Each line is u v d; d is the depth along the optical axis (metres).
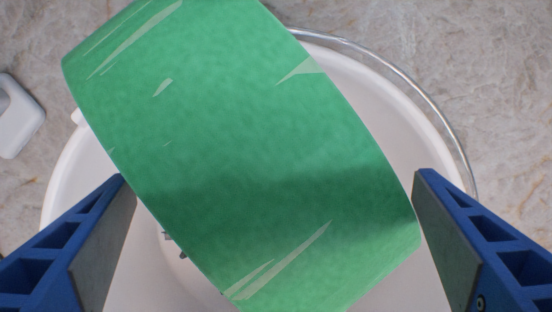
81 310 0.086
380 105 0.356
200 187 0.099
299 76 0.101
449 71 0.615
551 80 0.621
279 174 0.101
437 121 0.613
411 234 0.123
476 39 0.618
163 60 0.105
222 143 0.099
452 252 0.096
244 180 0.100
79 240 0.090
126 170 0.098
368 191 0.107
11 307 0.069
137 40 0.110
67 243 0.088
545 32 0.623
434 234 0.108
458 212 0.100
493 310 0.077
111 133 0.101
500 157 0.614
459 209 0.101
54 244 0.094
